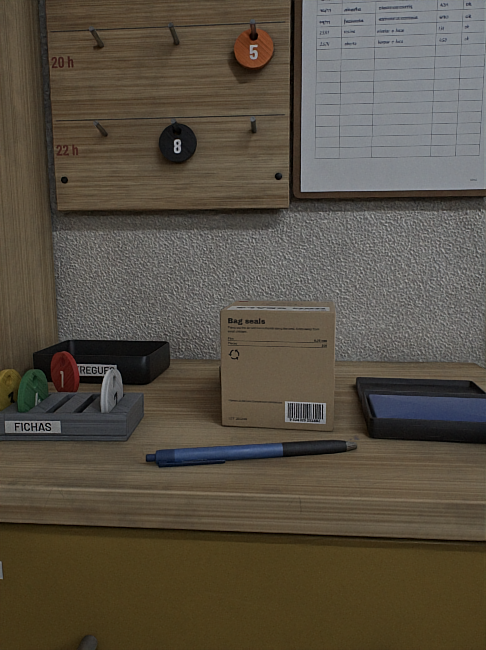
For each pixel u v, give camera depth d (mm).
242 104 558
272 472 308
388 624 294
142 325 628
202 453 320
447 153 555
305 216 593
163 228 609
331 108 558
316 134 563
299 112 563
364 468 313
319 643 299
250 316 372
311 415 375
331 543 289
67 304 632
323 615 296
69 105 573
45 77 594
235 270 609
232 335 376
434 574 287
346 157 564
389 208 584
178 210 604
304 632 299
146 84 563
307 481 296
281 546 292
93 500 290
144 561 300
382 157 562
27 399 366
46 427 358
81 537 301
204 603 301
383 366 579
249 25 545
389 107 553
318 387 371
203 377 535
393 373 547
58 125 577
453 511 273
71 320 635
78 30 560
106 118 572
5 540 306
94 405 377
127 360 501
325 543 289
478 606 288
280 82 551
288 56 547
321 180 570
